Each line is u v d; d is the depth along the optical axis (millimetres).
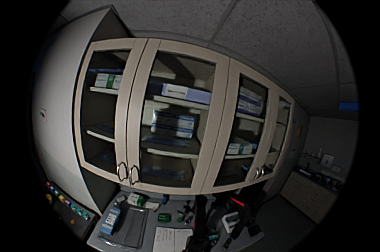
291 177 1086
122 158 265
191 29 422
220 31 395
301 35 154
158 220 397
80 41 163
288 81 599
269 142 385
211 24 356
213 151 323
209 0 206
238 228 290
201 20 339
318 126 935
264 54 449
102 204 300
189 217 489
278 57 403
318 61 188
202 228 206
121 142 261
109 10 174
